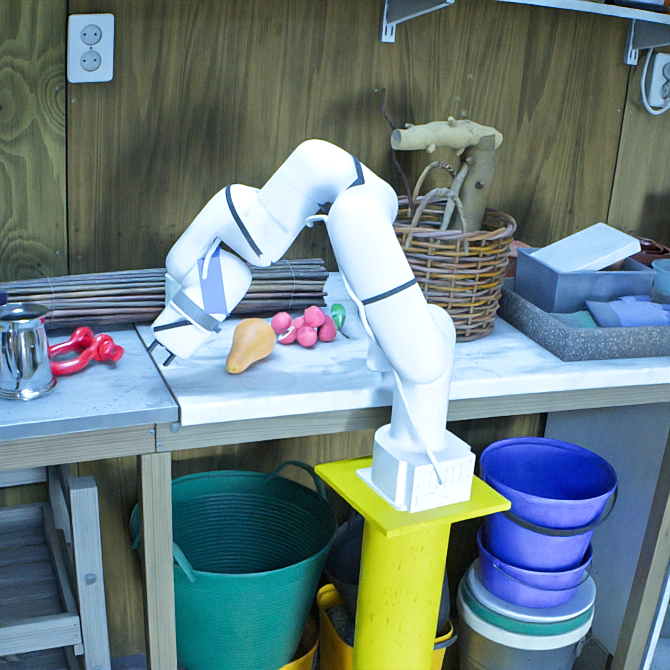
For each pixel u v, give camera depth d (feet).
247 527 7.106
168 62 5.644
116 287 5.454
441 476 4.810
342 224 4.080
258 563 7.182
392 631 5.342
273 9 5.707
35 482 6.734
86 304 5.404
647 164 7.303
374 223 4.071
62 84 5.467
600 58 6.693
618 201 7.380
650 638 7.177
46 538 6.181
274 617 6.258
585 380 5.600
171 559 5.244
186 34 5.593
